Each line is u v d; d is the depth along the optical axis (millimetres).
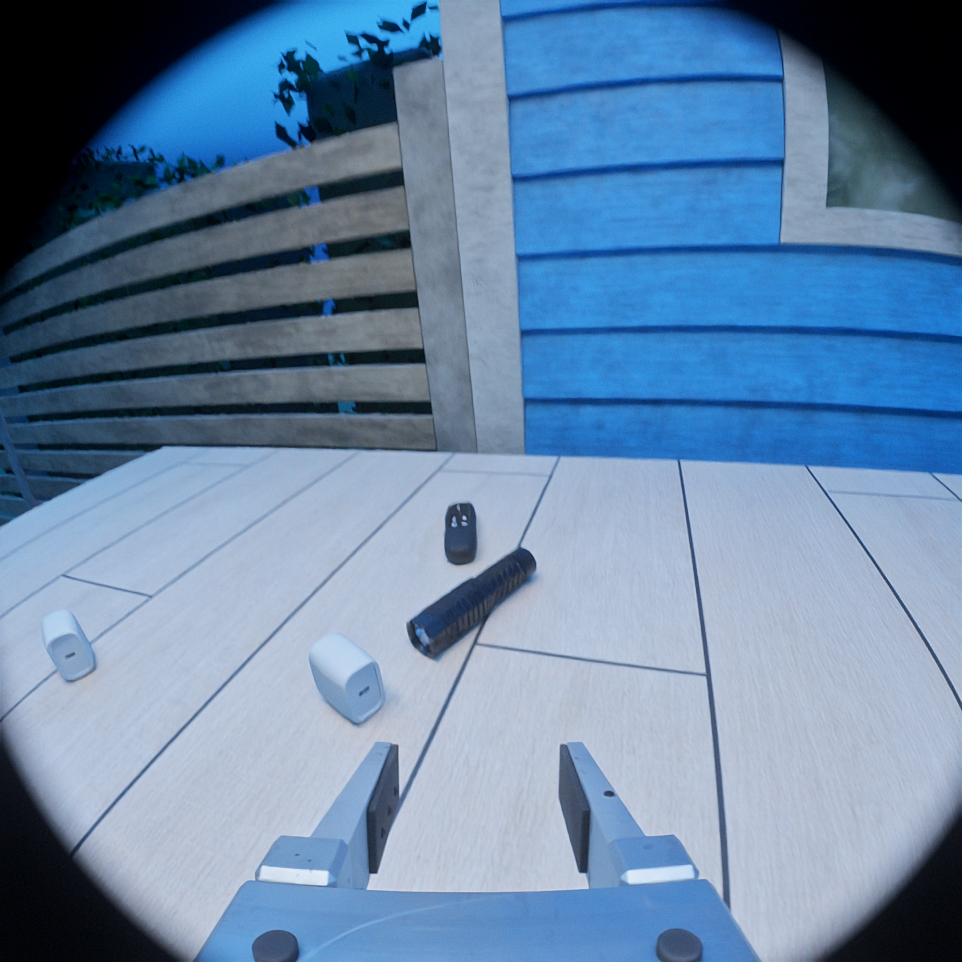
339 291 859
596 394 808
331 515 638
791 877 215
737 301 688
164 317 998
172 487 783
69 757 299
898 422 694
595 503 615
